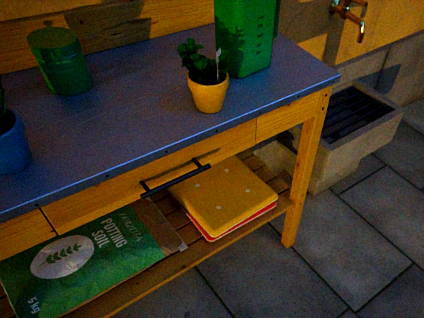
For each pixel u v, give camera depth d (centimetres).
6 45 81.8
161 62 94.7
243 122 86.1
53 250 105.1
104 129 76.9
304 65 100.4
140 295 111.4
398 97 226.9
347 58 170.3
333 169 158.1
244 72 92.7
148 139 76.3
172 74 91.8
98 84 86.3
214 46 102.1
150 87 87.6
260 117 90.9
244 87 91.3
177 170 83.5
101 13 89.4
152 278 115.1
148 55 96.1
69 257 103.7
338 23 150.3
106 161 71.3
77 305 102.6
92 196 72.8
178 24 103.5
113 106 81.9
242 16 81.6
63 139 74.0
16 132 62.5
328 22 146.1
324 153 147.8
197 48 76.6
